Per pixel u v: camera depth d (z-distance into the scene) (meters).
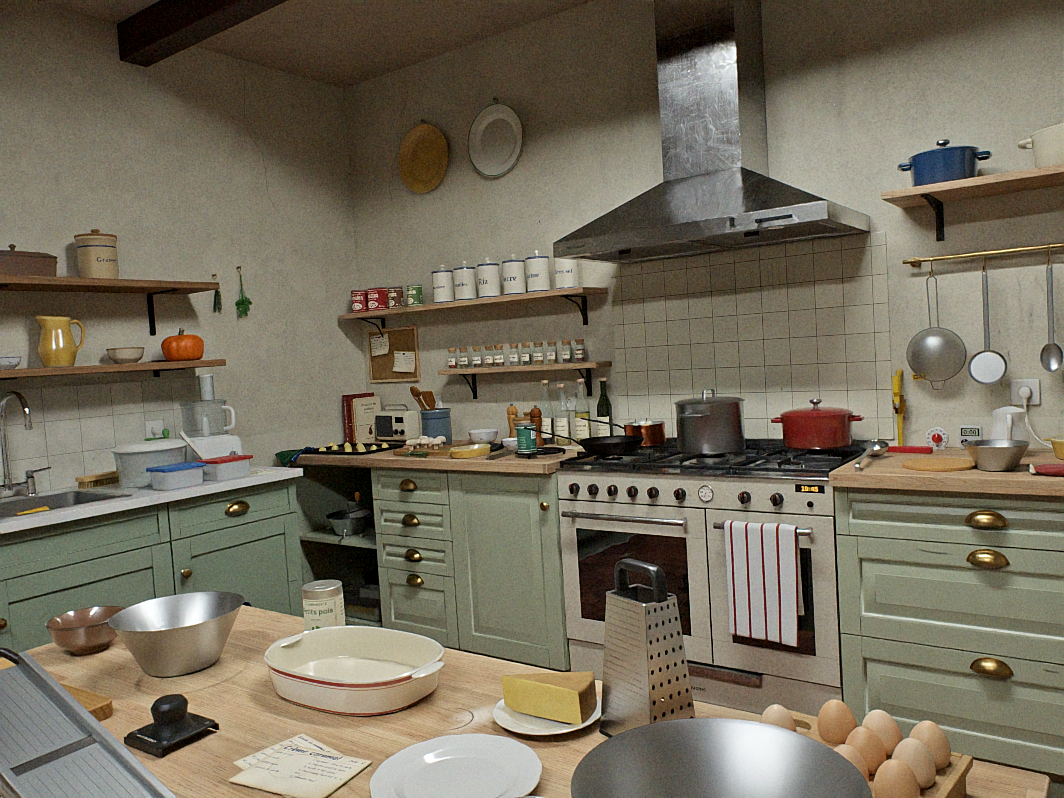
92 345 3.287
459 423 4.080
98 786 0.946
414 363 4.210
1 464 3.010
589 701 1.154
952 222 2.742
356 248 4.405
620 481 2.910
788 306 3.076
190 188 3.642
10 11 3.069
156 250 3.510
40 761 0.962
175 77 3.595
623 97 3.412
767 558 2.542
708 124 2.924
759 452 3.142
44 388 3.134
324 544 4.154
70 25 3.242
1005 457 2.240
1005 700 2.243
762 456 2.732
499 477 3.211
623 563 1.115
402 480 3.520
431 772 1.040
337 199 4.314
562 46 3.563
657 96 3.323
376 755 1.112
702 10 2.903
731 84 2.864
